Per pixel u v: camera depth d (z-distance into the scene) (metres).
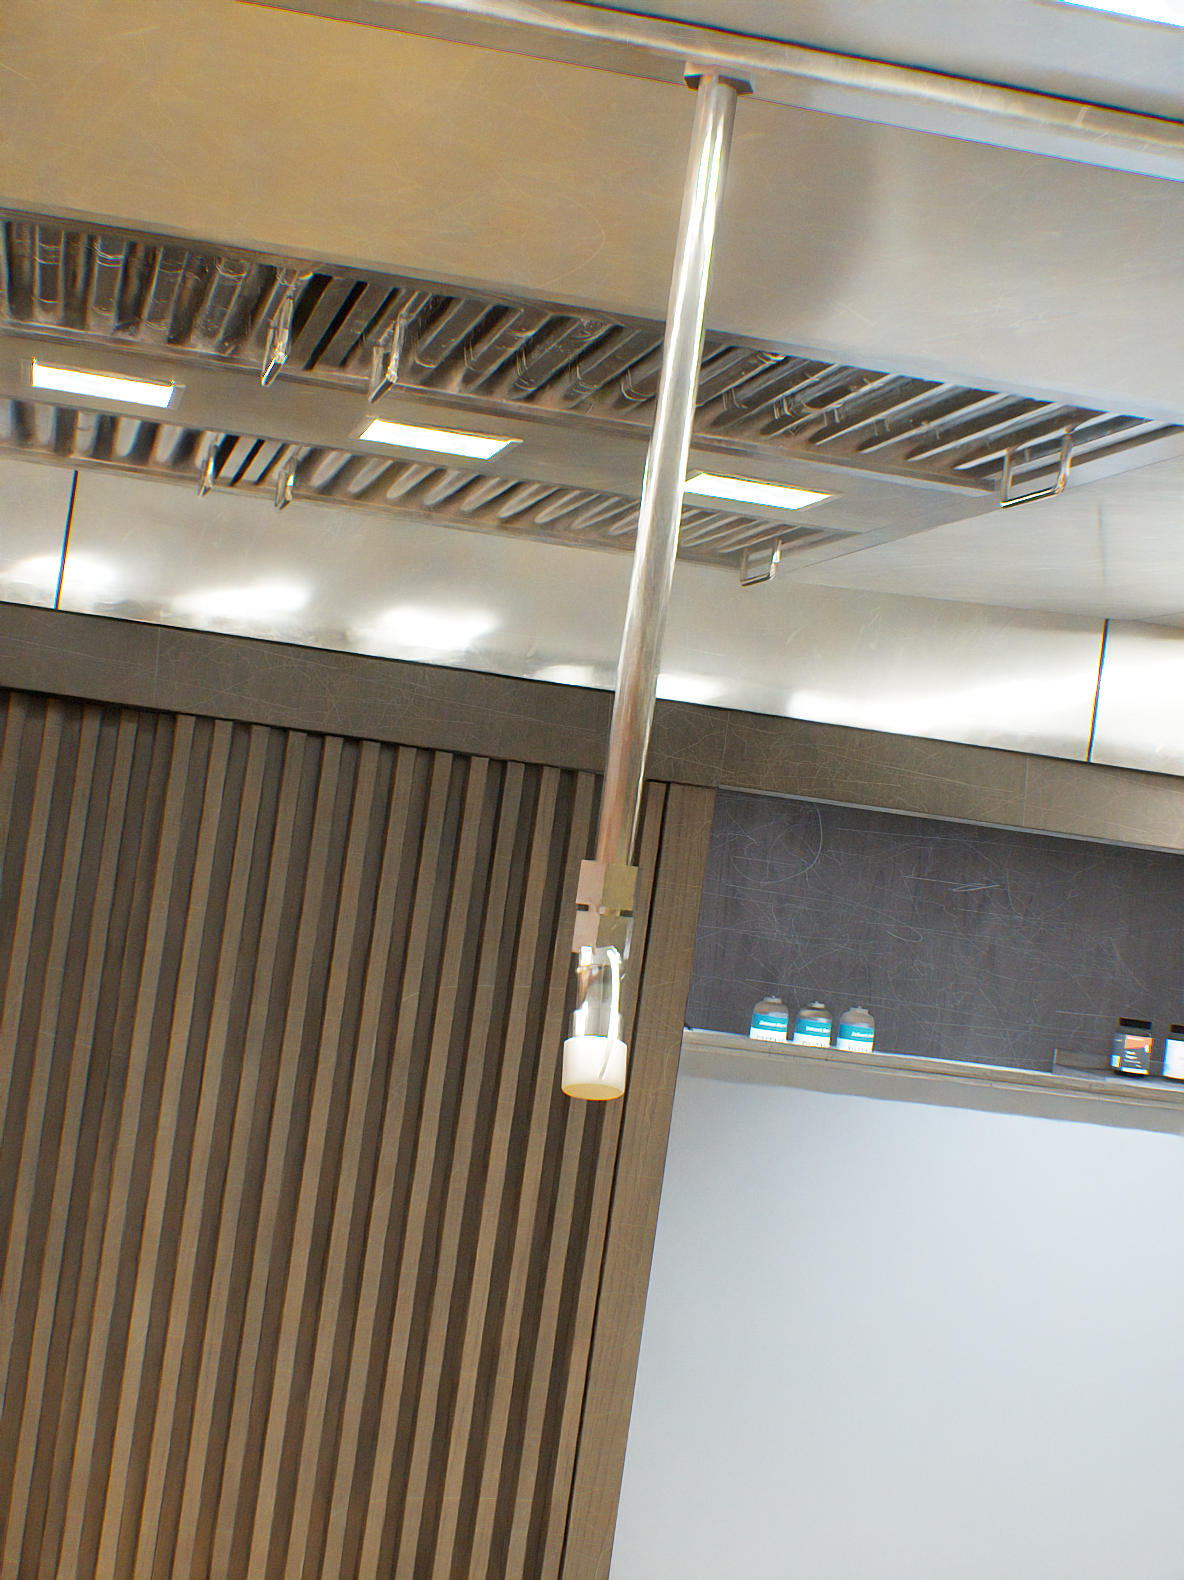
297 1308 2.806
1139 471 1.747
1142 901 5.608
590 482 2.129
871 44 1.113
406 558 2.819
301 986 2.810
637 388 1.742
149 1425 2.807
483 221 1.363
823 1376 4.706
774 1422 4.688
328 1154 2.846
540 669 2.845
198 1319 2.818
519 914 2.875
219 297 1.617
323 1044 2.814
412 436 1.997
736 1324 4.677
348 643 2.807
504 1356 2.847
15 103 1.282
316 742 2.848
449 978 2.840
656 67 1.185
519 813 2.888
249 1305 2.796
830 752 2.919
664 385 1.132
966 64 1.122
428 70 1.214
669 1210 4.657
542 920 2.892
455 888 2.842
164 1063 2.814
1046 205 1.287
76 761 2.848
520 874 2.888
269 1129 2.819
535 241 1.380
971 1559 4.753
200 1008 2.822
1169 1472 4.825
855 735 2.924
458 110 1.249
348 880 2.820
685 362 1.131
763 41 1.123
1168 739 2.978
